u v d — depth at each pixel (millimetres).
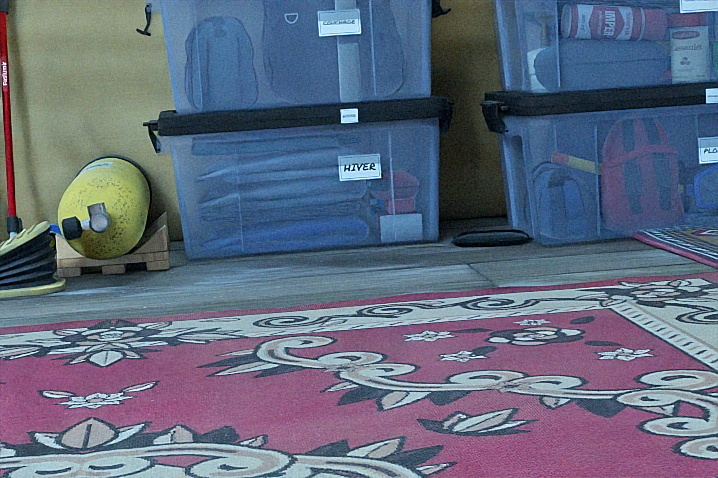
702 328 2277
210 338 2456
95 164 3520
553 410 1846
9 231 3624
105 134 3803
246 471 1670
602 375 2013
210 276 3185
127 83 3811
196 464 1710
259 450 1752
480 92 3890
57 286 3097
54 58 3796
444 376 2072
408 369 2132
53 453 1796
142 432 1869
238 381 2127
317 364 2205
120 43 3811
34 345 2491
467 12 3890
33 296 3068
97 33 3806
